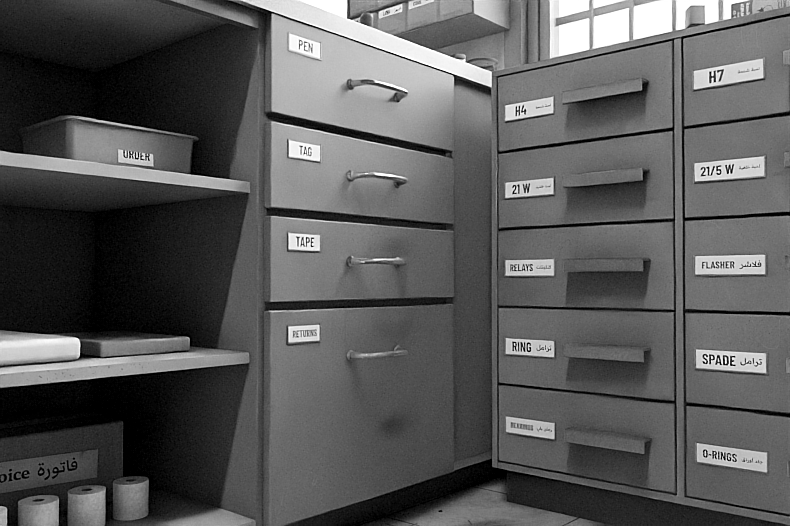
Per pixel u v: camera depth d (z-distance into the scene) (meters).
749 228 1.269
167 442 1.388
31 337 1.083
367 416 1.385
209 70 1.319
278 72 1.236
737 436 1.276
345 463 1.340
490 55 2.085
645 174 1.390
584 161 1.472
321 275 1.303
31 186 1.156
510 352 1.577
